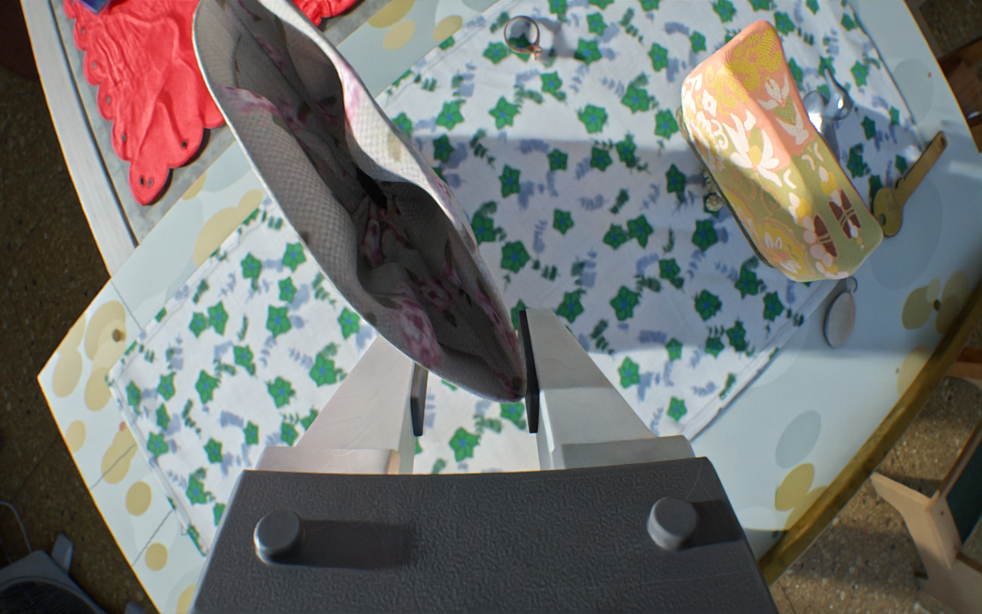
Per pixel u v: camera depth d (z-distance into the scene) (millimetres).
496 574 51
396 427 92
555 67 261
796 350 266
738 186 193
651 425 261
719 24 265
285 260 255
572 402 100
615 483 62
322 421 92
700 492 61
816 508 259
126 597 910
